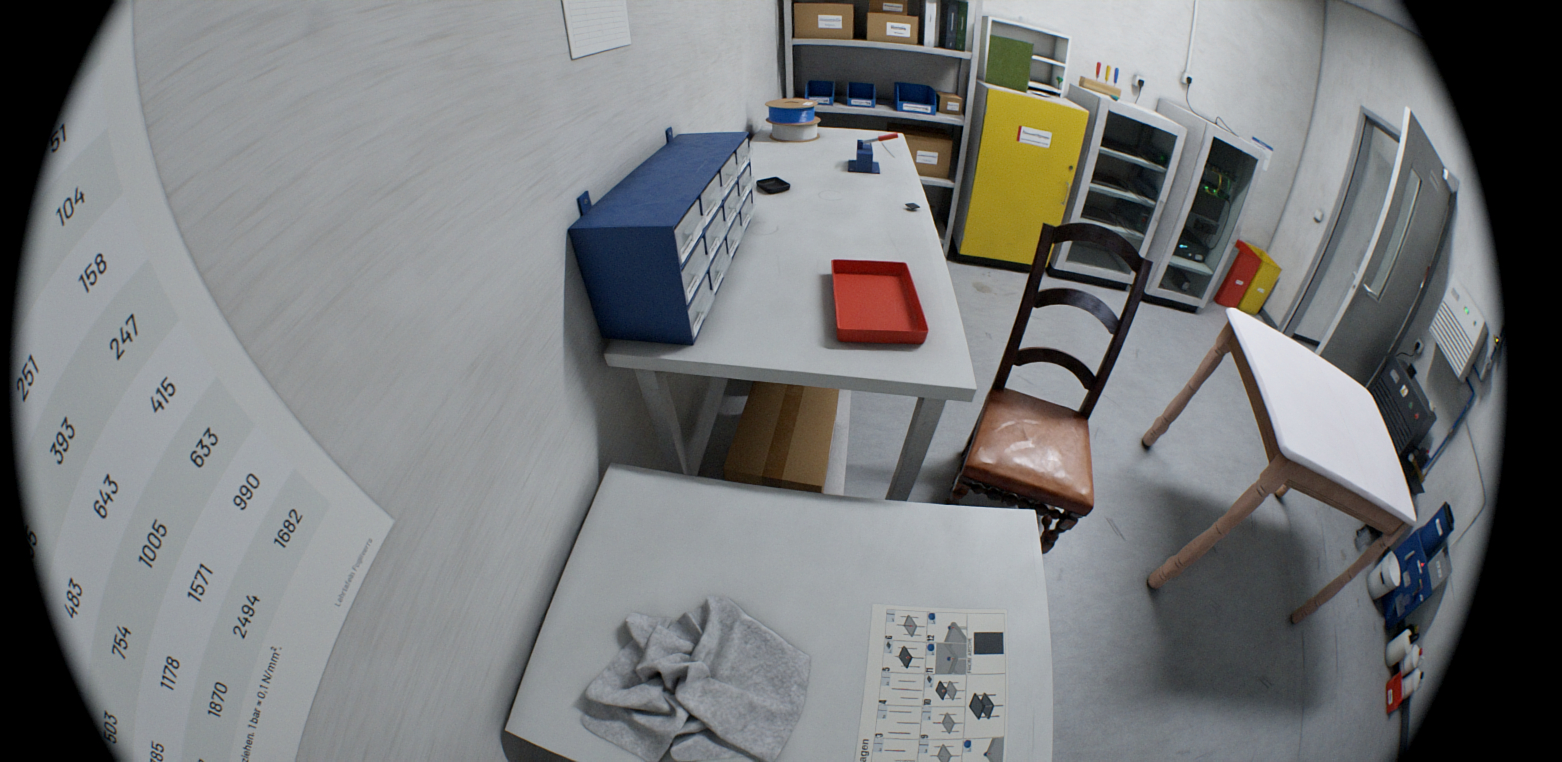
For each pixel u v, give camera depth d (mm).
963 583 600
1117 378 1841
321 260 247
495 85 399
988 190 2197
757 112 1740
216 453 156
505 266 495
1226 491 1295
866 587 613
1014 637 527
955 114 2125
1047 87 1903
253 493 188
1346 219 1124
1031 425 1208
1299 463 576
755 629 570
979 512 684
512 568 542
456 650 413
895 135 1229
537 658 538
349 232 270
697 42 967
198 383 141
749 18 1400
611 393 822
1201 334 2065
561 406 658
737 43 1306
